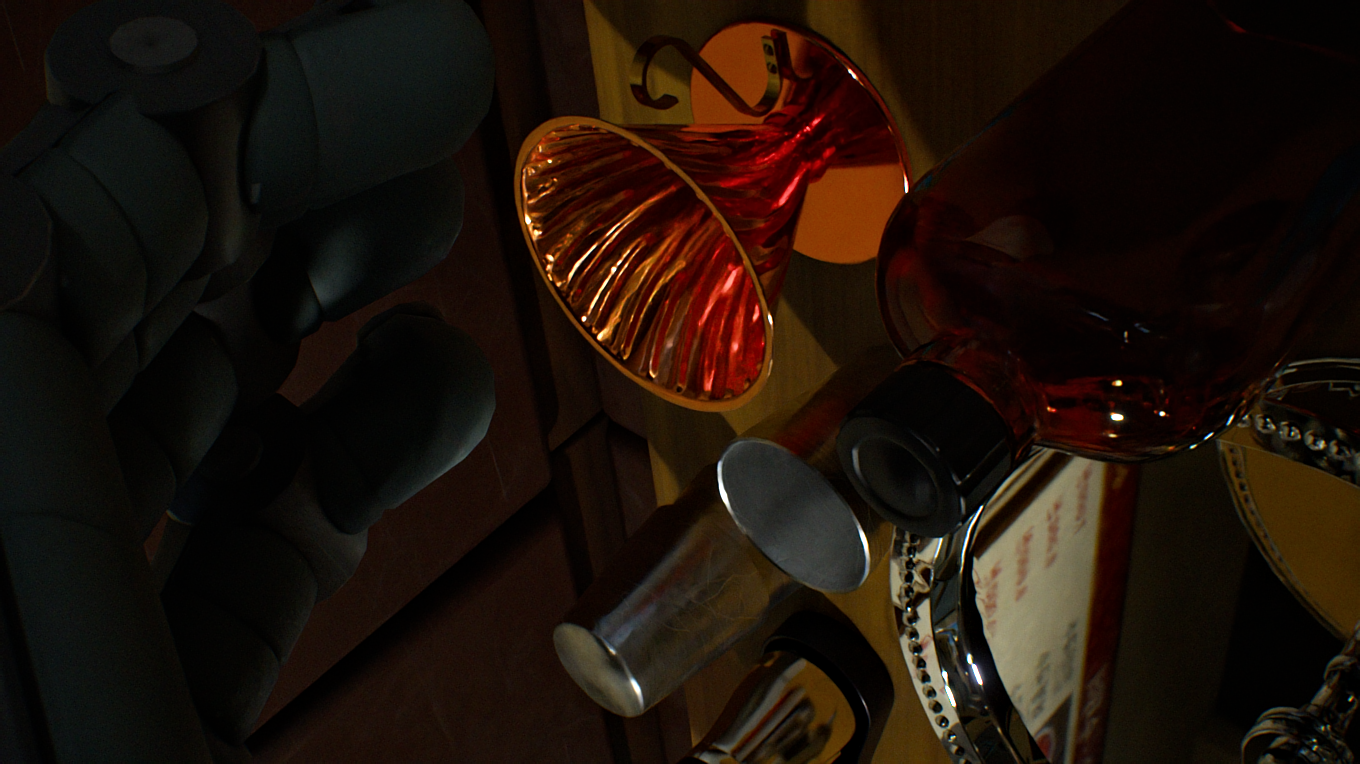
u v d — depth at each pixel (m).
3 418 0.088
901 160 0.614
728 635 0.782
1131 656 0.546
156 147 0.109
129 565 0.087
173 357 0.155
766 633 0.884
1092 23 0.524
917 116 0.601
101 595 0.083
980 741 0.619
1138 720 0.563
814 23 0.609
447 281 1.201
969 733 0.617
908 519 0.355
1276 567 0.477
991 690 0.613
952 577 0.584
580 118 0.577
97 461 0.091
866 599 0.801
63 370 0.095
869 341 0.691
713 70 0.599
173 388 0.155
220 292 0.148
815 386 0.669
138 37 0.114
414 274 0.172
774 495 0.690
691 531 0.782
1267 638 0.496
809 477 0.697
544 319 1.360
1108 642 0.551
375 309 1.158
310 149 0.119
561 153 0.617
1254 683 0.512
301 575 0.173
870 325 0.685
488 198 1.200
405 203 0.167
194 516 0.171
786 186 0.609
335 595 1.240
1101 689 0.567
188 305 0.140
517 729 1.490
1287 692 0.503
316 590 0.177
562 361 1.398
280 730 1.271
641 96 0.579
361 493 0.177
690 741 1.698
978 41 0.561
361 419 0.176
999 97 0.569
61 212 0.103
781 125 0.636
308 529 0.175
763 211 0.586
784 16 0.617
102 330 0.106
